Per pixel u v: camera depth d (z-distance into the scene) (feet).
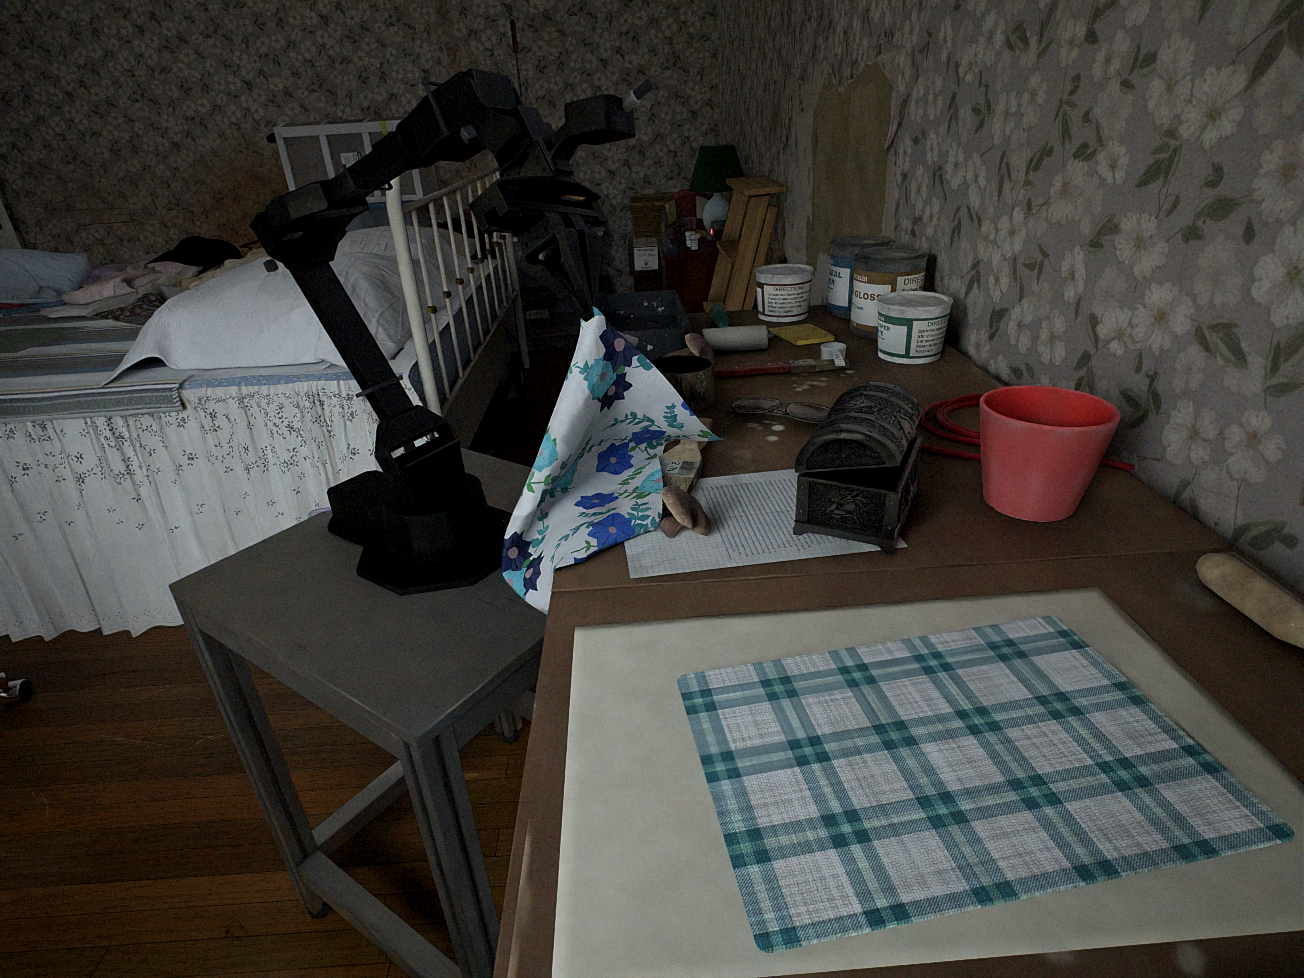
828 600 1.856
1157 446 2.414
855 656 1.652
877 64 4.809
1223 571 1.754
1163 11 2.265
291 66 12.573
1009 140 3.220
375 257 6.890
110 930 3.939
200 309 5.736
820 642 1.712
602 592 1.941
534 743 1.483
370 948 3.777
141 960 3.785
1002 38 3.225
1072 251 2.812
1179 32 2.206
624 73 12.791
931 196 4.087
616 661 1.691
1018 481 2.087
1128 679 1.552
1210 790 1.291
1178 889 1.143
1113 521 2.119
